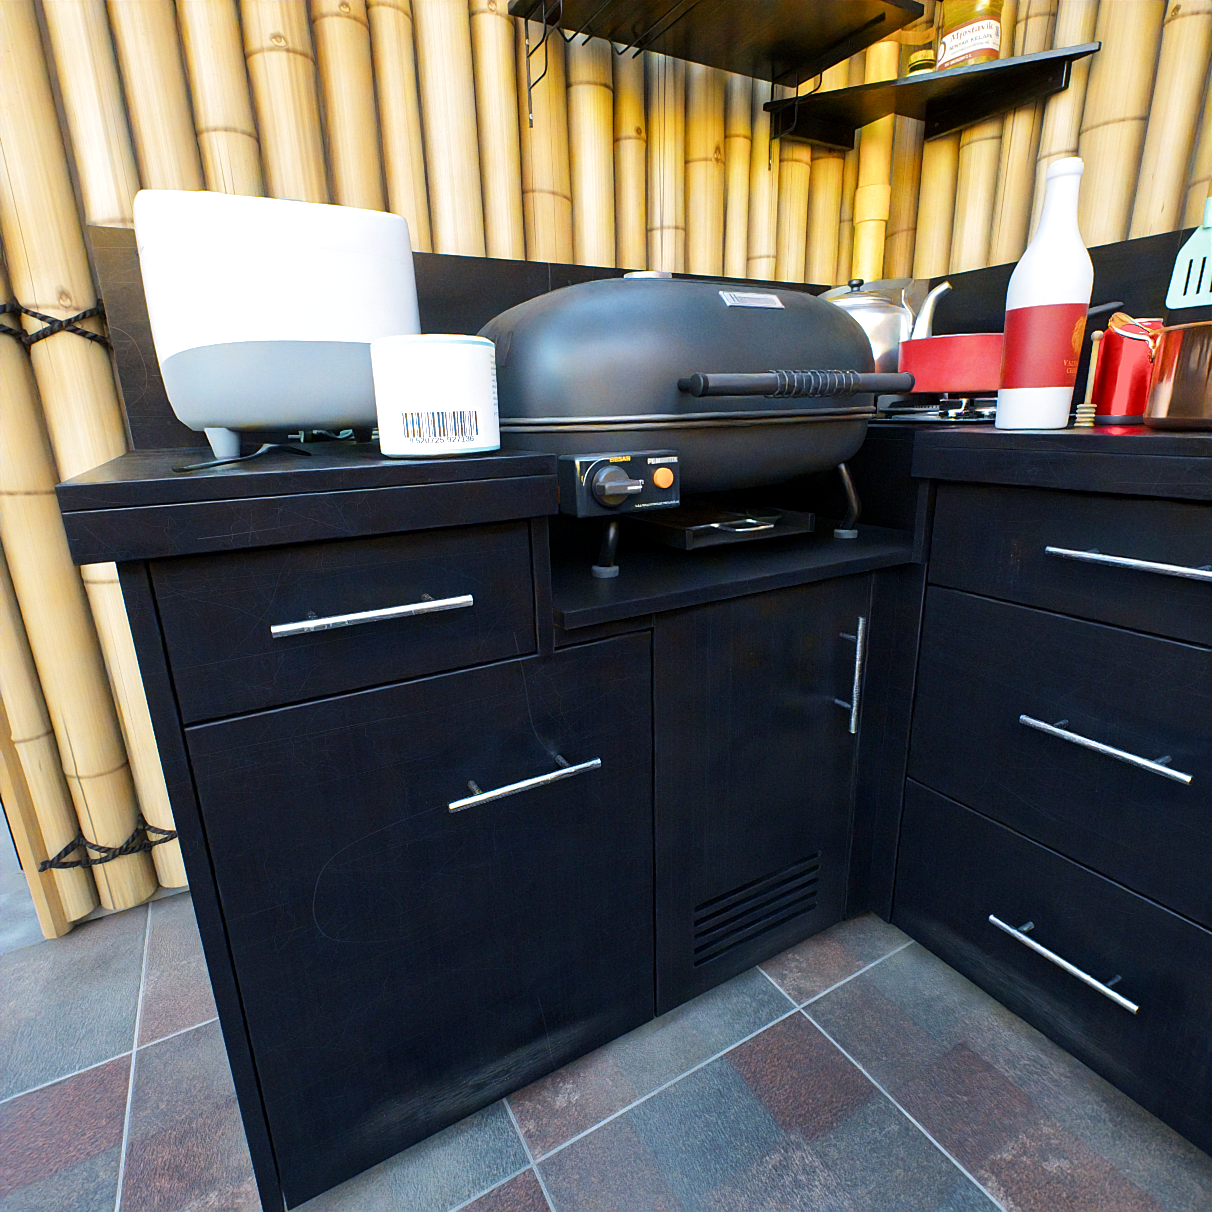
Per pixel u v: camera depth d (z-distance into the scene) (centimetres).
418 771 64.9
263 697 56.6
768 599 82.3
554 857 75.2
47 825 105.1
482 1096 77.9
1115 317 76.1
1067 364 77.2
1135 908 73.9
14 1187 75.1
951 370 111.0
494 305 116.6
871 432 104.3
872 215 148.8
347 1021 67.3
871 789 101.4
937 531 87.3
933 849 95.6
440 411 58.0
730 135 137.0
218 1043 91.6
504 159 115.5
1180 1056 72.3
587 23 108.6
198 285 61.6
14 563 96.6
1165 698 68.4
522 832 72.4
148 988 100.8
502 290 116.7
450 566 61.9
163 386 96.6
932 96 132.1
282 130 99.8
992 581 82.0
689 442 77.7
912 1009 93.8
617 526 77.8
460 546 61.9
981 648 84.6
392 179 109.7
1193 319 109.0
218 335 62.6
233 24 95.3
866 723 97.2
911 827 98.3
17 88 85.5
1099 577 71.9
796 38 119.6
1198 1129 71.9
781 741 89.2
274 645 56.1
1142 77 114.1
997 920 84.9
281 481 51.4
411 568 60.2
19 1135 80.5
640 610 70.3
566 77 120.4
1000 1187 72.4
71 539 45.9
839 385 75.2
